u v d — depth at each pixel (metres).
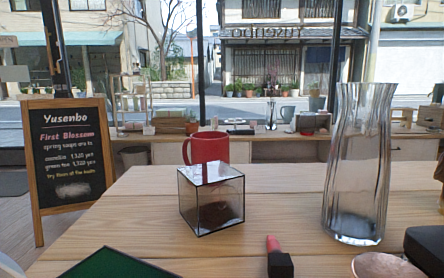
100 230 0.363
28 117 1.461
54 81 2.637
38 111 1.483
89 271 0.269
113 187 0.506
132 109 2.590
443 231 0.263
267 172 0.577
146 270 0.269
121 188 0.501
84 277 0.261
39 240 1.473
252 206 0.426
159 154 2.206
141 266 0.275
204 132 0.556
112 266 0.276
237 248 0.321
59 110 1.520
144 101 2.515
